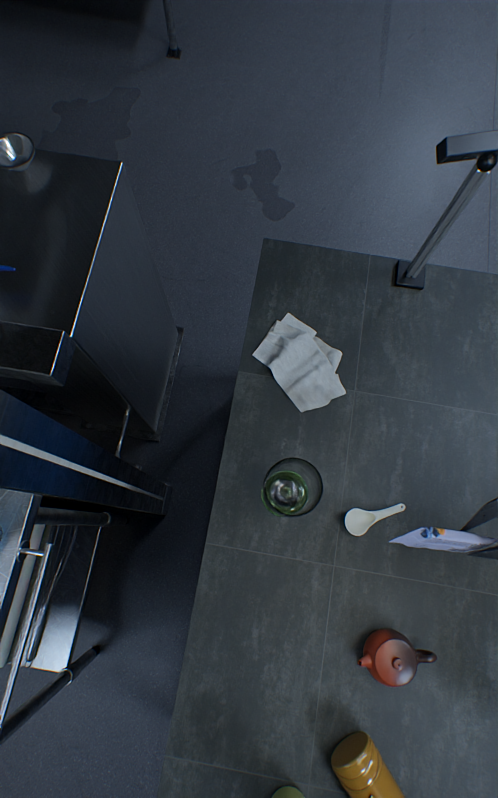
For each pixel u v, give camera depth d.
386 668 0.701
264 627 0.773
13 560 0.794
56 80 2.236
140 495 1.231
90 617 1.595
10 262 0.916
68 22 2.333
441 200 2.076
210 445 1.763
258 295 0.941
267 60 2.287
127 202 1.051
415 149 2.151
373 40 2.327
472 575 0.799
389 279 0.954
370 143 2.158
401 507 0.829
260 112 2.200
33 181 0.969
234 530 0.816
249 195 2.072
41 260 0.918
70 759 1.484
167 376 1.798
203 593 0.787
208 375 1.839
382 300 0.941
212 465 1.742
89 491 0.824
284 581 0.793
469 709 0.744
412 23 2.357
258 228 2.026
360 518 0.809
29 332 0.838
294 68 2.275
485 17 2.368
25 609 1.352
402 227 2.035
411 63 2.289
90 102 2.204
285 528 0.817
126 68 2.262
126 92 2.223
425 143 2.160
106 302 1.024
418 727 0.737
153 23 2.341
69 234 0.935
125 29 2.328
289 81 2.253
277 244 0.974
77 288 0.902
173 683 1.543
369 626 0.775
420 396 0.886
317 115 2.199
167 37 2.318
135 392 1.381
